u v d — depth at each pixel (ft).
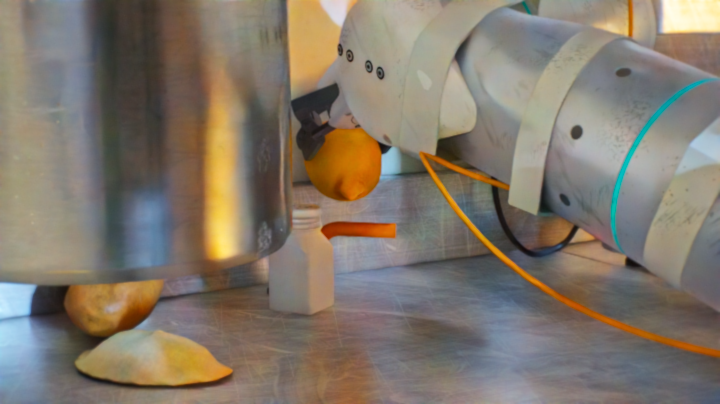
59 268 1.734
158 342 2.478
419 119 1.973
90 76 1.691
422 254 3.711
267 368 2.531
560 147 1.731
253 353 2.654
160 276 1.793
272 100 1.936
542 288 1.636
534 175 1.787
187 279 3.263
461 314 3.024
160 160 1.751
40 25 1.671
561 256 3.835
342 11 3.489
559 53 1.783
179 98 1.754
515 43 1.859
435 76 1.923
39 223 1.722
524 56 1.831
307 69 3.451
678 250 1.564
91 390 2.377
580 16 2.162
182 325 2.922
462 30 1.924
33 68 1.682
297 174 3.485
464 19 1.945
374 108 2.095
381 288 3.350
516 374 2.475
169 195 1.767
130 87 1.712
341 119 2.948
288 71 2.032
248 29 1.846
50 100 1.690
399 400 2.299
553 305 3.122
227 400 2.305
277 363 2.570
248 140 1.872
